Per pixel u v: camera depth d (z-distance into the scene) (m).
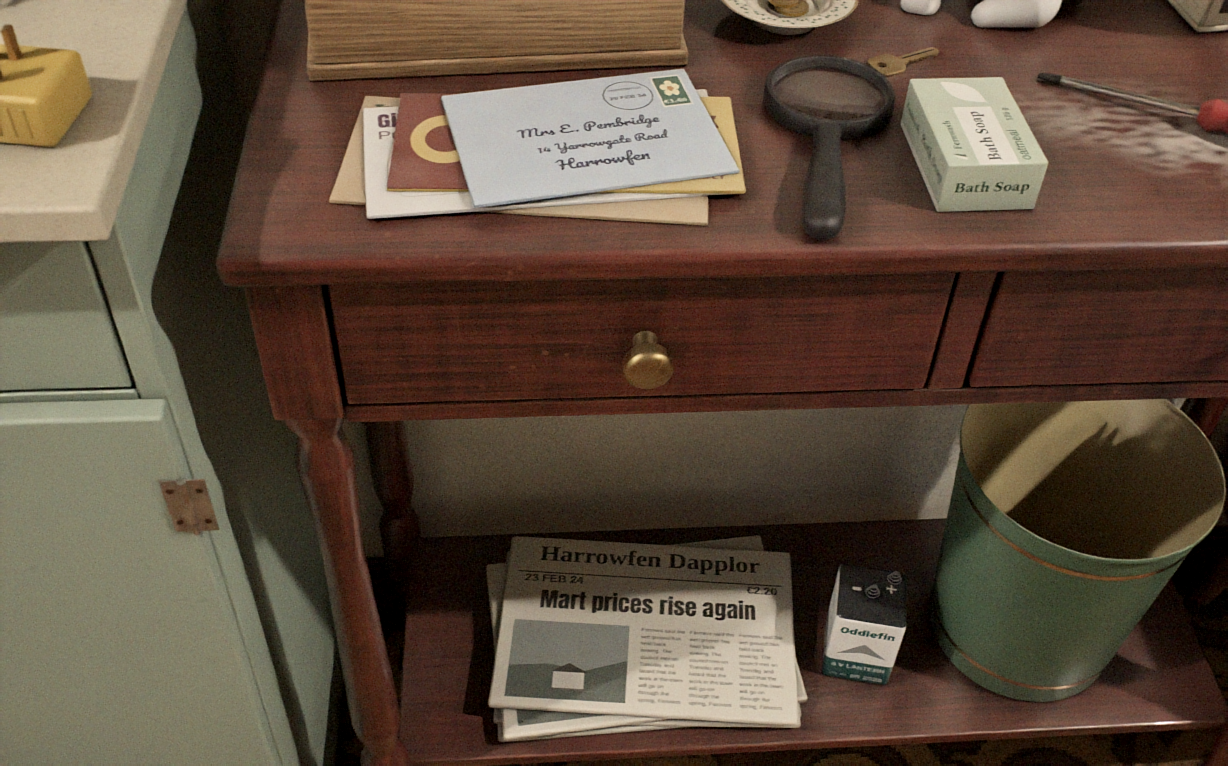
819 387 0.838
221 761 1.052
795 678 1.238
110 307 0.731
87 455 0.786
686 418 1.324
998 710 1.258
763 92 0.852
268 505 1.065
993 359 0.832
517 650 1.245
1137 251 0.759
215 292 0.904
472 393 0.817
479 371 0.803
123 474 0.800
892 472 1.411
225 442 0.921
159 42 0.760
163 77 0.788
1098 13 0.945
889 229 0.756
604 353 0.801
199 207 0.866
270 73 0.843
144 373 0.767
